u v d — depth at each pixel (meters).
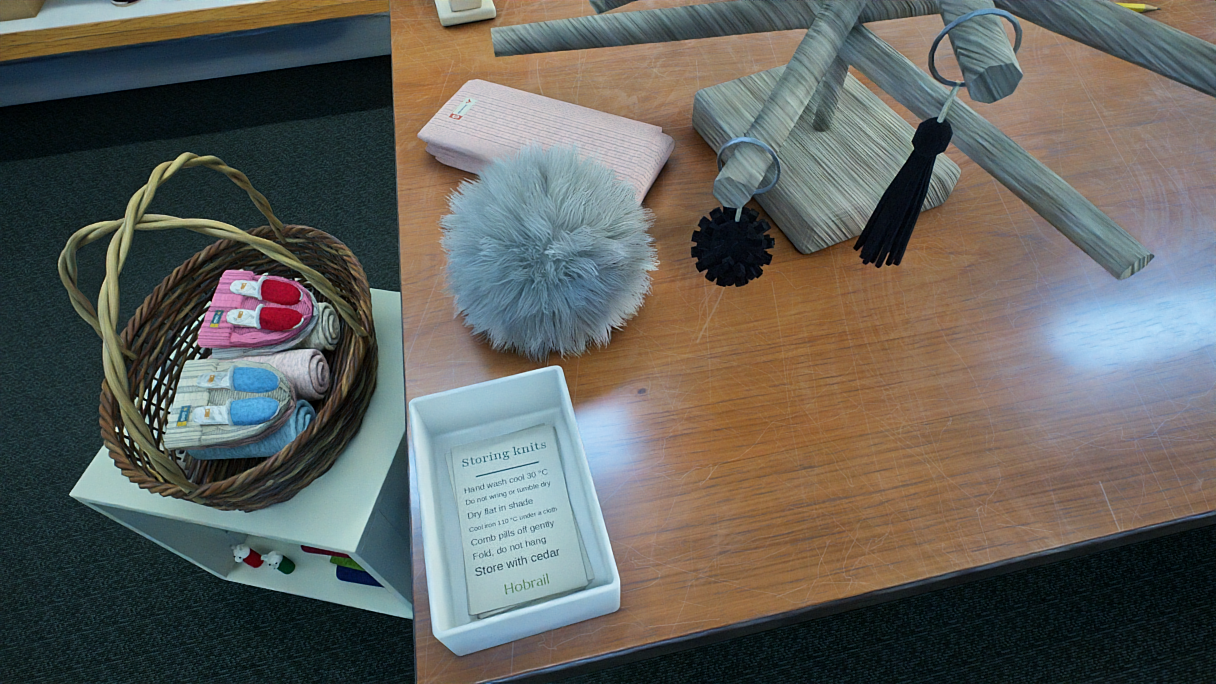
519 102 0.534
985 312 0.431
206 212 1.808
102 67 2.085
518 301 0.372
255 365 0.878
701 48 0.619
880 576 0.335
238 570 1.218
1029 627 1.147
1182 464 0.366
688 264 0.461
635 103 0.571
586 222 0.371
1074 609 1.163
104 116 2.076
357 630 1.169
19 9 1.637
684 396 0.399
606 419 0.391
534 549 0.339
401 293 0.456
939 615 1.162
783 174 0.462
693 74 0.595
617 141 0.502
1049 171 0.338
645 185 0.484
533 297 0.383
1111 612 1.159
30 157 1.965
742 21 0.403
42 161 1.953
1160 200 0.488
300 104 2.090
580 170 0.376
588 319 0.387
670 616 0.326
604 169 0.390
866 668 1.116
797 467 0.370
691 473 0.370
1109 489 0.359
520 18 0.657
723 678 1.112
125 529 1.287
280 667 1.137
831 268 0.456
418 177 0.521
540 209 0.349
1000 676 1.104
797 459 0.373
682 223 0.485
